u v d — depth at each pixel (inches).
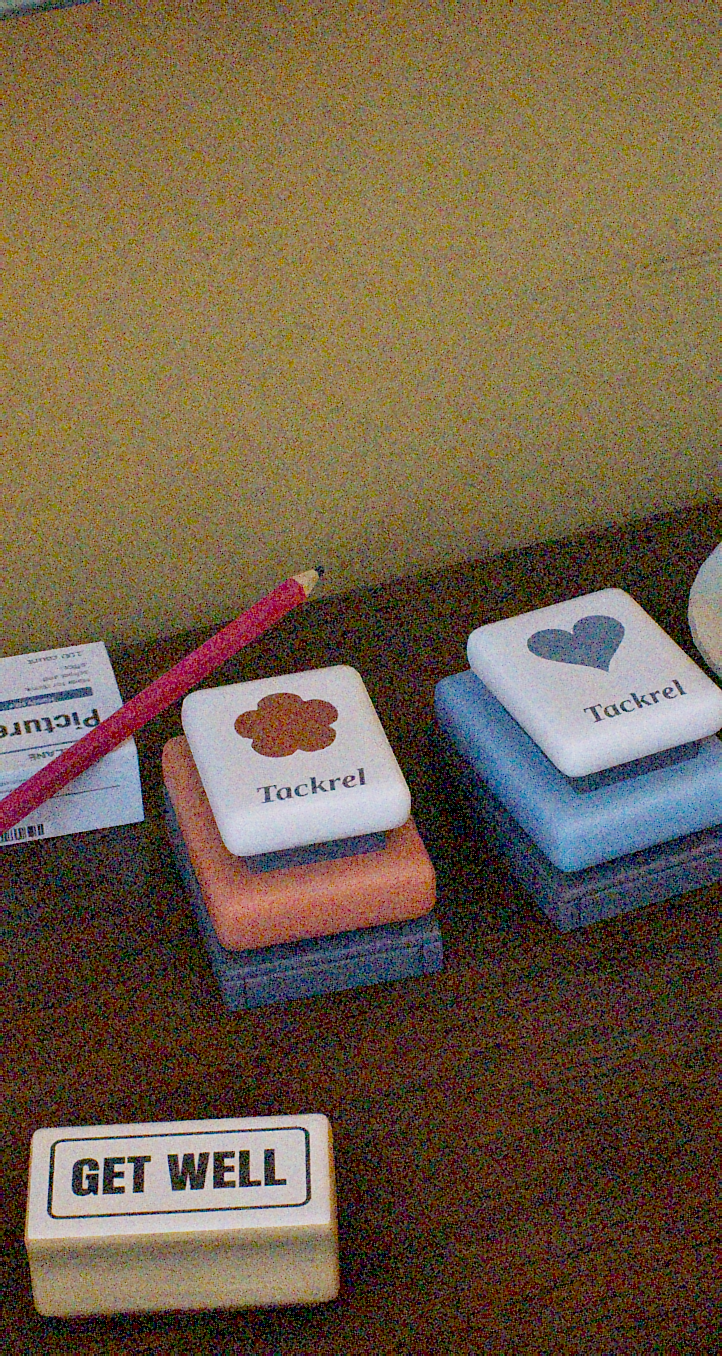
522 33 37.91
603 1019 33.27
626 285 40.04
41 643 39.77
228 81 36.99
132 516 39.33
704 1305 30.22
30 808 34.68
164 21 36.38
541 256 39.45
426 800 36.11
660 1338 29.93
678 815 34.12
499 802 35.23
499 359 39.96
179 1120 32.43
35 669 36.75
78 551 39.32
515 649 34.57
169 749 35.00
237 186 37.67
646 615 34.98
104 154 36.92
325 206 38.17
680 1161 31.67
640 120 38.99
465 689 35.49
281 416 39.34
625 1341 29.93
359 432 39.81
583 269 39.73
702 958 33.91
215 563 40.04
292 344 38.91
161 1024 33.52
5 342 37.66
